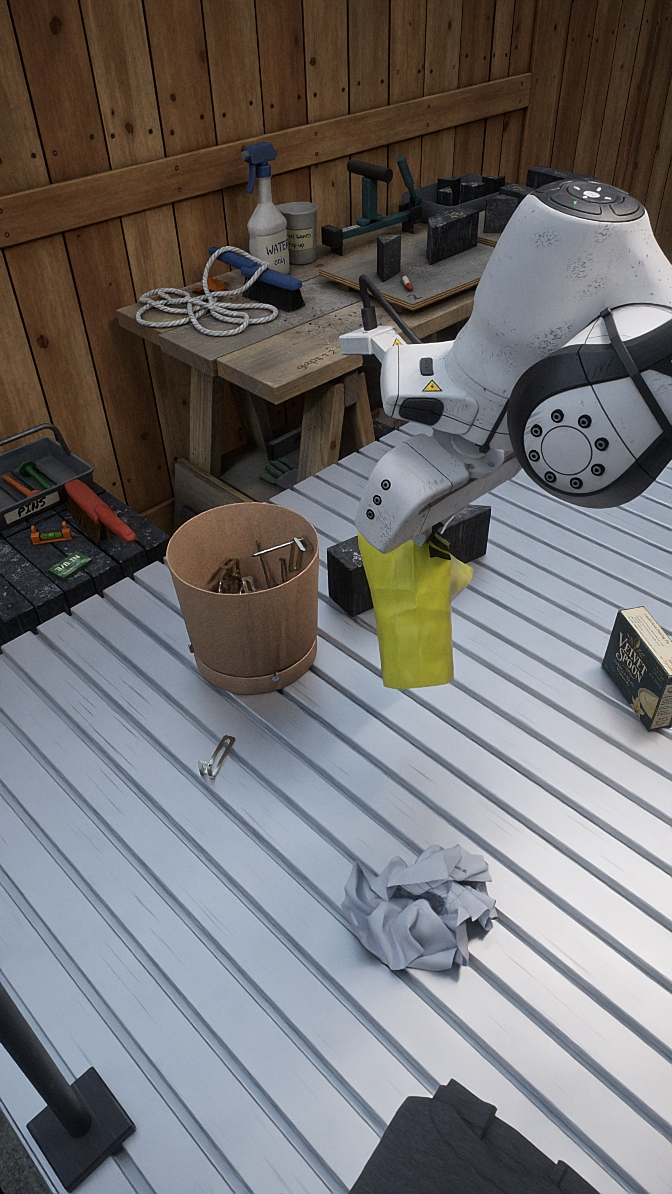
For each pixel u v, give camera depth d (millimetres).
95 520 1591
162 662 1016
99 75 1630
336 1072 662
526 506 1248
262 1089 654
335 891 779
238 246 2046
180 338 1705
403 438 1410
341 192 2193
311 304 1825
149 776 886
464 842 816
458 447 663
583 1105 639
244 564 1037
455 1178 580
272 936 748
